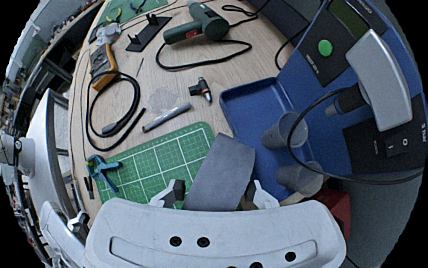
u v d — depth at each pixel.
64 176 1.021
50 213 0.073
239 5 0.356
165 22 0.321
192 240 0.070
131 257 0.051
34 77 0.549
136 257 0.052
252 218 0.085
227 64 0.289
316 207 0.082
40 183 0.176
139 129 0.257
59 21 0.536
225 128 0.258
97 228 0.060
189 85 0.277
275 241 0.065
